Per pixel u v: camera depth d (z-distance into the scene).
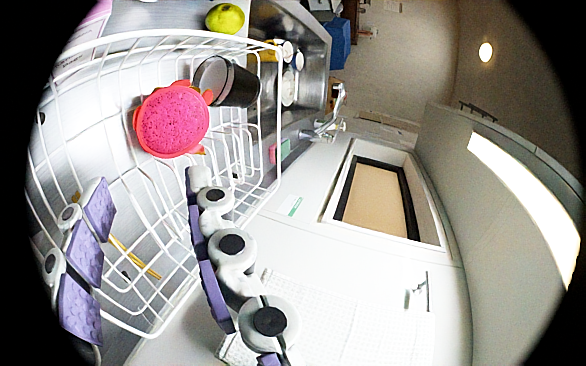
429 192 0.578
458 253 0.326
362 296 0.265
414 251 0.352
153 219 0.211
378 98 2.321
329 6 0.577
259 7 0.290
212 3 0.147
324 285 0.285
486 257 0.216
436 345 0.156
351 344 0.156
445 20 1.061
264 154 0.527
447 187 0.496
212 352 0.157
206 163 0.311
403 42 1.644
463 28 0.914
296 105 1.014
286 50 0.683
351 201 0.712
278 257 0.331
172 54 0.150
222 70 0.191
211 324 0.198
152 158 0.177
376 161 0.997
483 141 0.265
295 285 0.228
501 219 0.199
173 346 0.141
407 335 0.153
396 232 0.573
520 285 0.088
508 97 0.590
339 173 0.638
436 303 0.230
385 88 2.189
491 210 0.241
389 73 2.030
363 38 1.843
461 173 0.411
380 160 1.002
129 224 0.164
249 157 0.455
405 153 0.915
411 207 0.647
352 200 0.718
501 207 0.206
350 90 2.414
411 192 0.717
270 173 0.572
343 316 0.189
